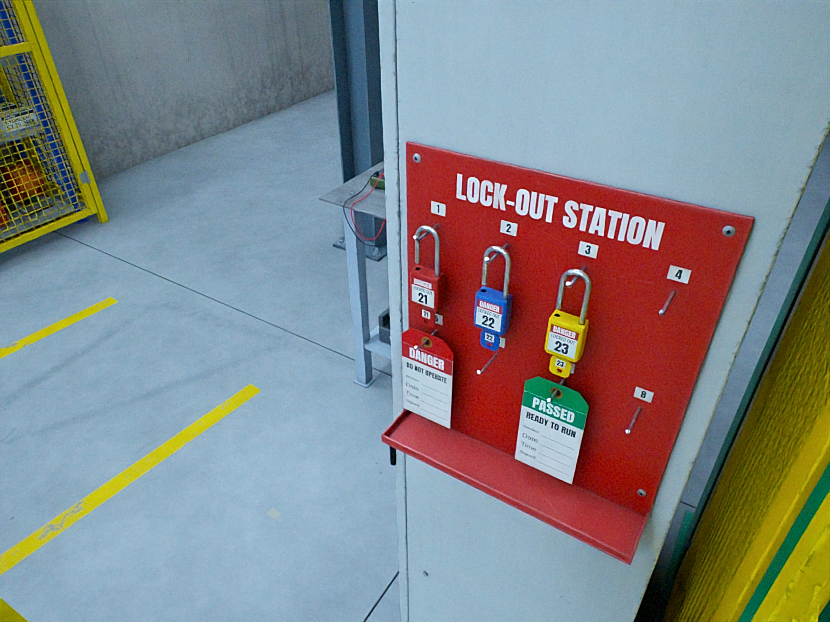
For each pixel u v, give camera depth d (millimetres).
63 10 3767
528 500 754
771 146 473
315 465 2223
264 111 5373
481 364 756
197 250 3488
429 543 1051
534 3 514
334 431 2357
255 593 1835
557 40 519
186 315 2978
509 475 785
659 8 467
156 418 2420
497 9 533
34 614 1796
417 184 669
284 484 2156
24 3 3052
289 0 5231
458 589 1076
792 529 540
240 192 4114
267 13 5074
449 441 832
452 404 825
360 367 2519
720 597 932
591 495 760
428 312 727
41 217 3557
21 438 2342
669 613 1647
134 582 1868
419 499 998
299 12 5367
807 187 4121
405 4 577
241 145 4815
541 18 517
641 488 716
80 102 4015
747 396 1490
